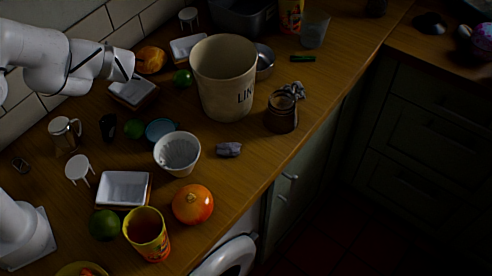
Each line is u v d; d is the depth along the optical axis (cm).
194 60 92.7
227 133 94.0
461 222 117.0
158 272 76.3
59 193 94.6
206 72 99.0
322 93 94.4
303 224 161.4
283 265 152.6
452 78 88.8
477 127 92.7
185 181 88.5
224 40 93.1
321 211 162.9
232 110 91.5
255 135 91.6
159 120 98.6
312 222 160.9
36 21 96.5
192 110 101.3
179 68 111.4
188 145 89.0
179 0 126.8
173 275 75.1
